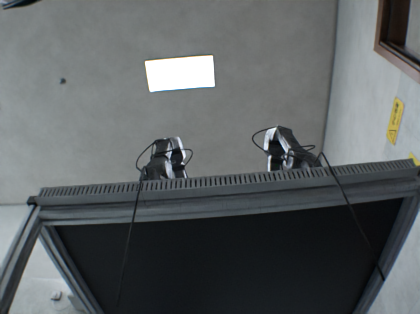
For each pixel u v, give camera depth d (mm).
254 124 3200
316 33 2682
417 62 1605
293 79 2934
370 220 939
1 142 3208
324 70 2884
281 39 2715
